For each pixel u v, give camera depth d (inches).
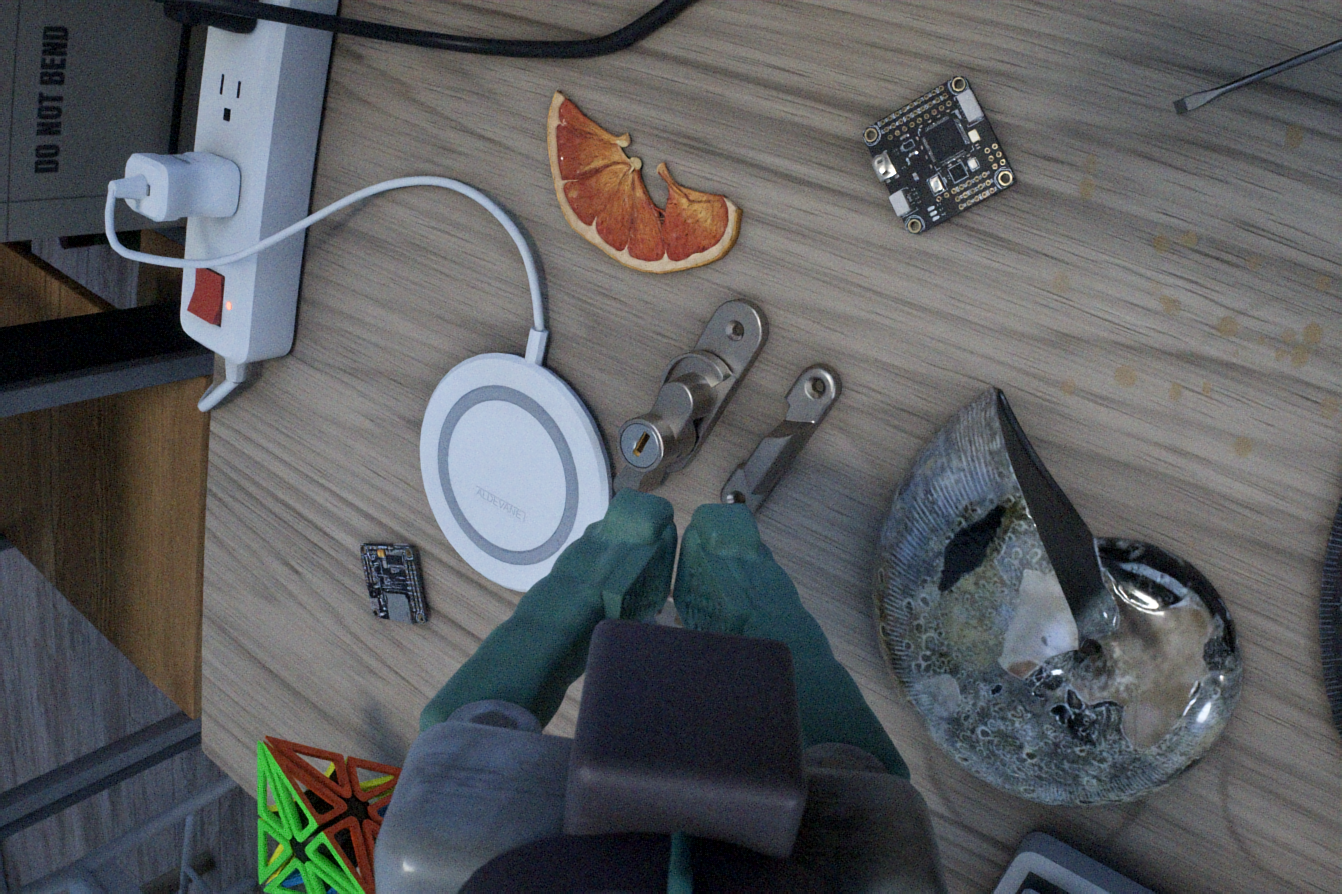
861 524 13.07
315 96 16.25
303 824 16.52
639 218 13.75
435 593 17.55
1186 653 10.69
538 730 7.13
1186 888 11.67
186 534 40.57
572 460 14.85
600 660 5.87
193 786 83.49
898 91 11.63
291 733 21.04
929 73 11.39
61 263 77.46
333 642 19.46
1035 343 11.43
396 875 5.44
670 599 14.67
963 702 11.91
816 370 12.74
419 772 5.97
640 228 13.76
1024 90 10.87
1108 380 11.08
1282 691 10.66
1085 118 10.60
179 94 22.98
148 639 44.45
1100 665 11.40
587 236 14.18
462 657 17.55
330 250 17.19
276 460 19.20
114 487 43.21
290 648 20.32
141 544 42.88
